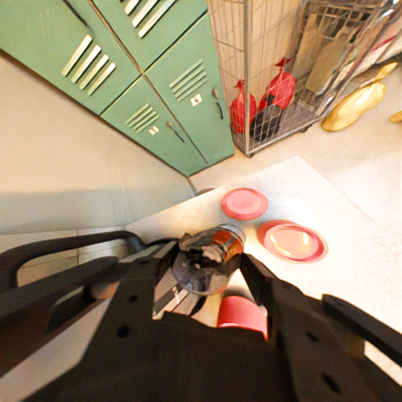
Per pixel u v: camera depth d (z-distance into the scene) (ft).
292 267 0.537
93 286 0.165
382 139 2.546
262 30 2.142
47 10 0.922
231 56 2.361
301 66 2.895
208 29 1.228
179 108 1.901
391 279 0.420
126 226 1.069
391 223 2.245
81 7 0.947
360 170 2.582
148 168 2.242
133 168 1.819
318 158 2.943
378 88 2.121
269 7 1.921
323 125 3.006
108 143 1.656
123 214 1.193
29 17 0.928
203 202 0.798
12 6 0.875
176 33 1.196
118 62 1.270
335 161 2.793
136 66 1.364
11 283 0.312
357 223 0.483
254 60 2.393
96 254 0.796
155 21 1.092
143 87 1.527
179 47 1.290
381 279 0.429
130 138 2.338
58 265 0.632
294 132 2.962
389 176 2.387
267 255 0.586
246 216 0.503
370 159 2.555
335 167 2.769
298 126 2.724
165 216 0.907
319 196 0.552
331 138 2.923
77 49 1.124
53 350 0.218
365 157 2.594
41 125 1.018
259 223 0.631
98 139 1.529
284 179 0.628
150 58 1.307
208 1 1.719
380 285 0.427
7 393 0.172
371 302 0.427
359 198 2.494
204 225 0.759
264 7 1.908
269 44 2.349
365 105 2.277
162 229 0.892
